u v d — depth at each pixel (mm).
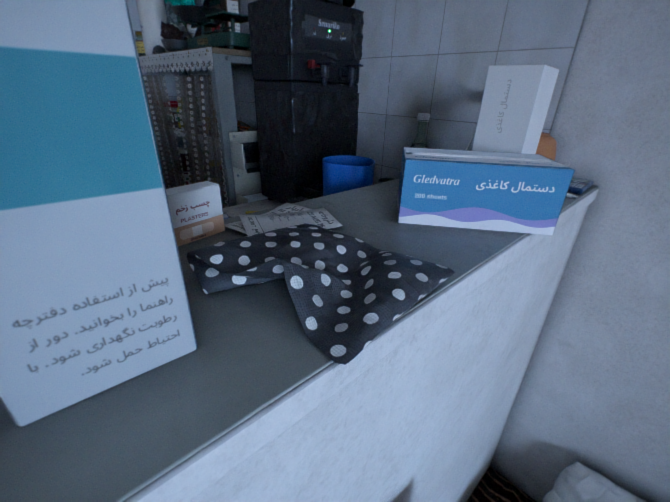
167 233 201
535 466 1073
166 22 1517
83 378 198
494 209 467
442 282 314
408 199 479
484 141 600
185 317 228
